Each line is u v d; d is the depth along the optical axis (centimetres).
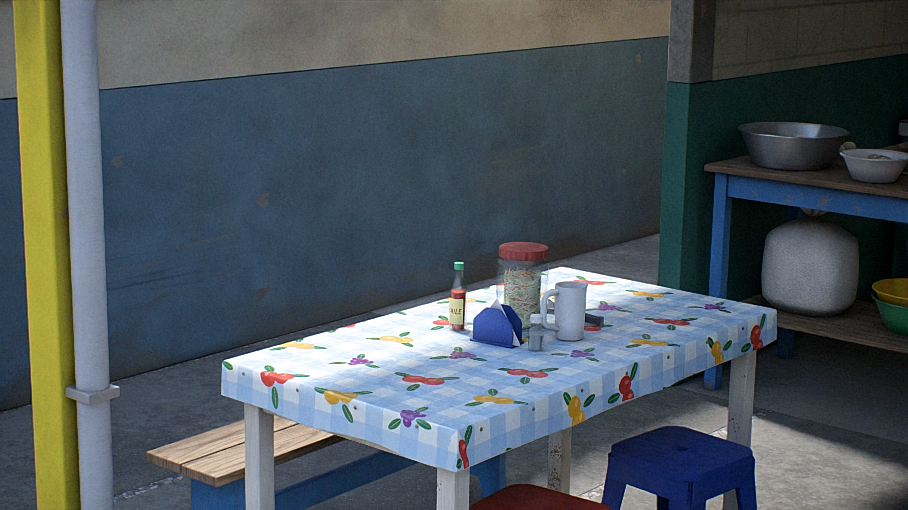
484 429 309.6
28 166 356.1
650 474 372.5
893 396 569.0
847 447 513.6
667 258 569.2
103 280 356.8
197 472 362.3
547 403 325.5
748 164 556.8
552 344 364.3
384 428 316.1
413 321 382.7
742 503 380.2
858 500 467.1
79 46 342.0
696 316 391.7
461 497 312.8
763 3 582.9
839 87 643.1
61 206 354.8
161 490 466.3
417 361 348.9
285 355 351.9
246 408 349.6
